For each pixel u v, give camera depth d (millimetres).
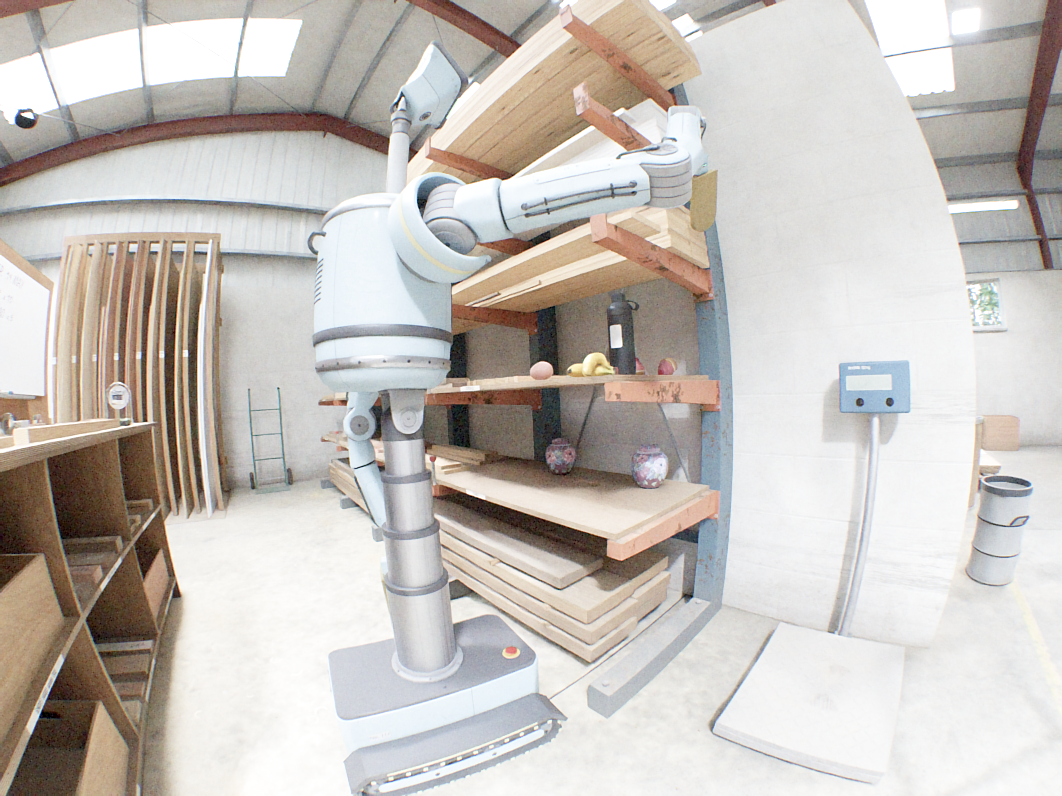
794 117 977
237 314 3855
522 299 1675
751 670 874
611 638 1089
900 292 817
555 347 2061
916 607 738
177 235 2562
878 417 862
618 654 1178
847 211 917
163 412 2572
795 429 1160
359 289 695
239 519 2728
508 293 1584
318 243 4596
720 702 846
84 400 2013
